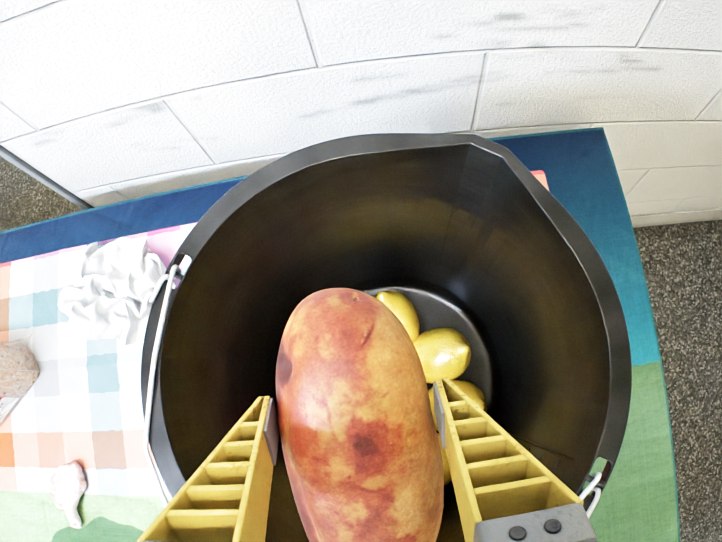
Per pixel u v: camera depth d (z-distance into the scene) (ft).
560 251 1.121
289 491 1.390
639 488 1.719
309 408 0.523
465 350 1.623
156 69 1.776
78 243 2.166
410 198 1.343
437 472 0.579
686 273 4.204
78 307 1.948
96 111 1.964
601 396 1.032
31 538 1.867
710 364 3.993
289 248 1.444
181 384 1.171
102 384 2.001
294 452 0.546
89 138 2.159
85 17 1.418
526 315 1.443
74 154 2.271
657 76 2.031
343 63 1.905
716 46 1.767
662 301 4.172
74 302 1.957
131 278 2.034
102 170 2.482
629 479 1.733
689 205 3.868
